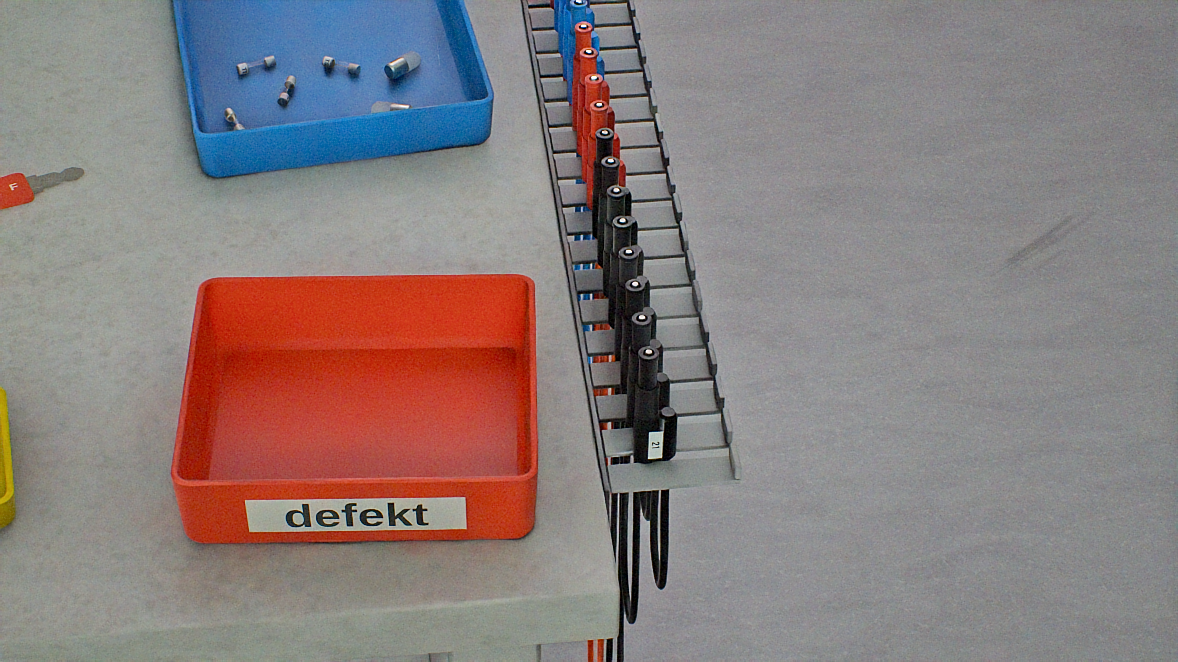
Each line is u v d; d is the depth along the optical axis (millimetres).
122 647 943
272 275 1102
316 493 949
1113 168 2476
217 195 1147
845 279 2336
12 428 1023
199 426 1004
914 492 2115
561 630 968
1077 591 2028
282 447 1012
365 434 1018
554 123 1200
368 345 1061
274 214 1136
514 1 1276
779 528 2080
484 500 955
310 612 946
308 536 968
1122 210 2423
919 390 2216
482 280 1042
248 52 1232
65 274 1101
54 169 1161
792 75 2596
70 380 1047
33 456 1010
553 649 1973
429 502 955
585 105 1135
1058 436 2171
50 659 943
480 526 967
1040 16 2688
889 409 2196
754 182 2452
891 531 2079
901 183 2453
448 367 1051
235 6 1264
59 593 952
